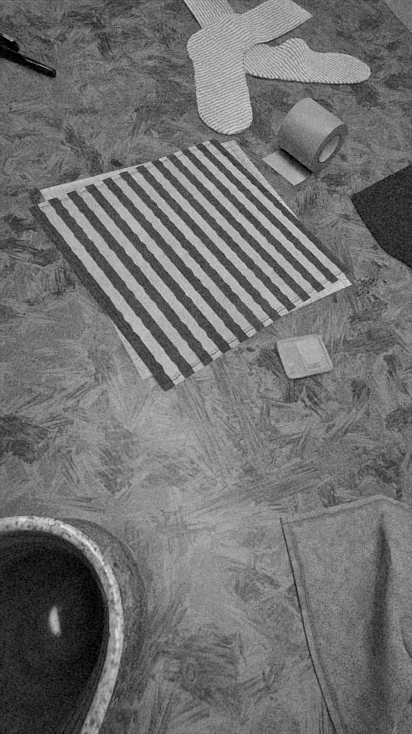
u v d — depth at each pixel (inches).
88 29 23.57
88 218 17.19
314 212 19.49
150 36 24.29
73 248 16.37
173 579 11.69
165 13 25.60
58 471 12.56
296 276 17.40
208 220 18.15
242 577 11.97
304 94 23.95
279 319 16.35
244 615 11.55
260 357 15.42
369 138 22.88
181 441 13.52
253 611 11.63
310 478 13.58
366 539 12.86
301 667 11.25
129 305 15.53
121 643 5.40
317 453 14.01
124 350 14.73
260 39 25.30
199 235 17.67
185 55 23.98
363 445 14.40
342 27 28.03
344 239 18.95
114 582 5.68
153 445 13.33
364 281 17.94
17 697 8.77
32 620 9.95
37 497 12.15
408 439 14.76
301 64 24.62
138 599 7.82
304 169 20.82
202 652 11.05
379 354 16.27
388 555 11.95
